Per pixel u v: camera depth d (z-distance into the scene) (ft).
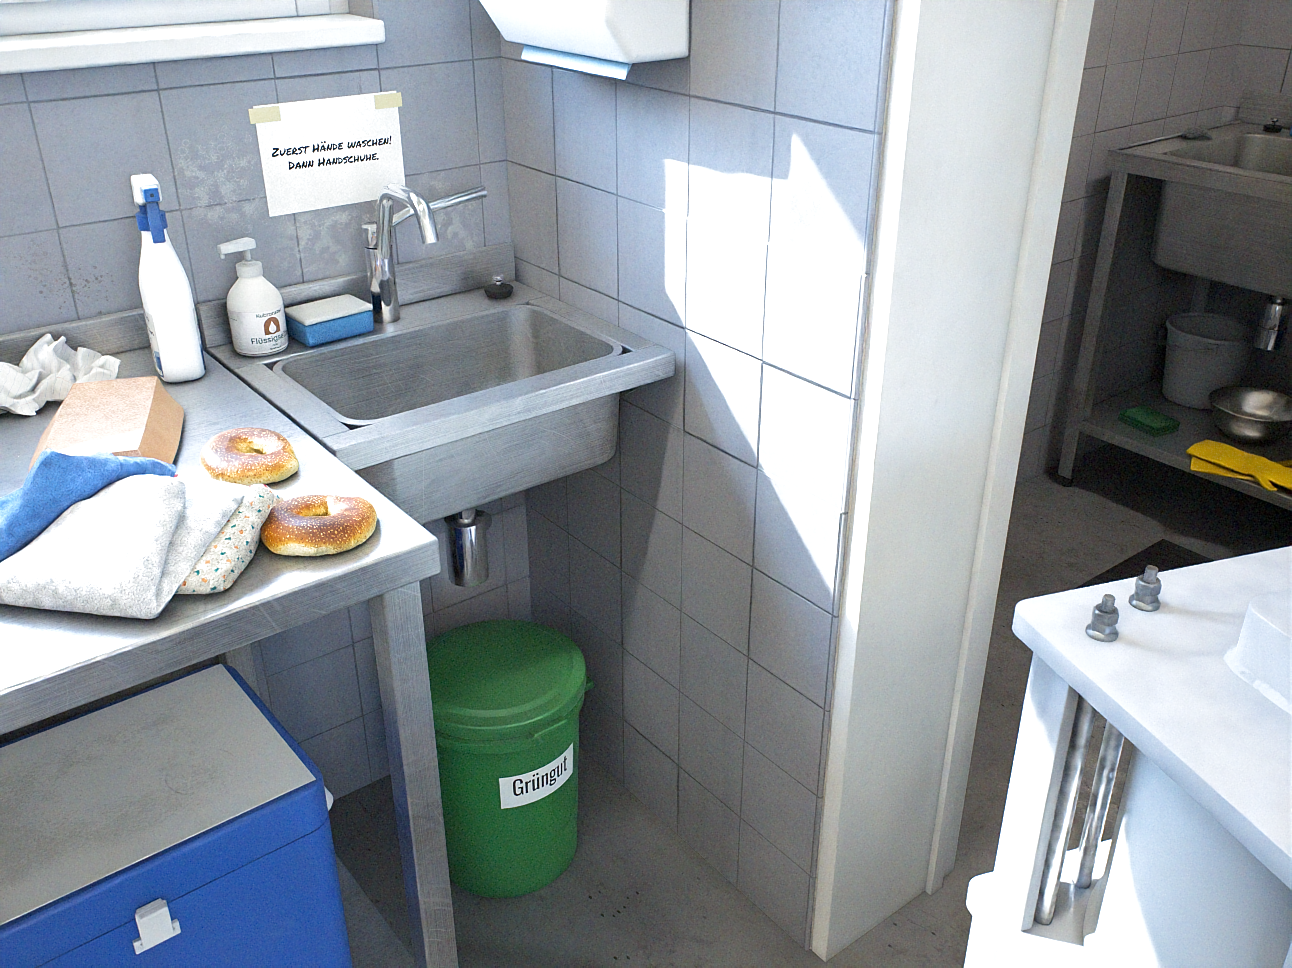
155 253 4.587
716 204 4.830
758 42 4.388
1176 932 3.369
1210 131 9.737
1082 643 3.458
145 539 3.264
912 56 3.891
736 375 5.038
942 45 3.947
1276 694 3.220
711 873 6.341
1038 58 4.288
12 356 4.810
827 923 5.711
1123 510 9.960
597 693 6.874
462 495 5.000
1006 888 4.013
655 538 5.908
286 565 3.512
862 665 5.046
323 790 4.163
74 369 4.816
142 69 4.817
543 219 5.896
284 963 4.286
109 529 3.318
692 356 5.245
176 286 4.621
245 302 5.091
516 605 7.178
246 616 3.335
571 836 6.304
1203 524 9.746
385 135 5.559
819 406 4.682
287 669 6.313
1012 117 4.319
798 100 4.311
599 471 6.154
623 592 6.310
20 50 4.475
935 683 5.497
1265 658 3.244
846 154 4.201
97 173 4.853
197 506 3.425
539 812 5.964
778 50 4.320
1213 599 3.669
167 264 4.606
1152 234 10.252
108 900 3.719
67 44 4.566
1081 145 9.109
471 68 5.712
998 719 7.497
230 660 5.752
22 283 4.828
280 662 6.269
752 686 5.601
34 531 3.407
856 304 4.368
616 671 6.618
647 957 5.851
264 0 5.279
